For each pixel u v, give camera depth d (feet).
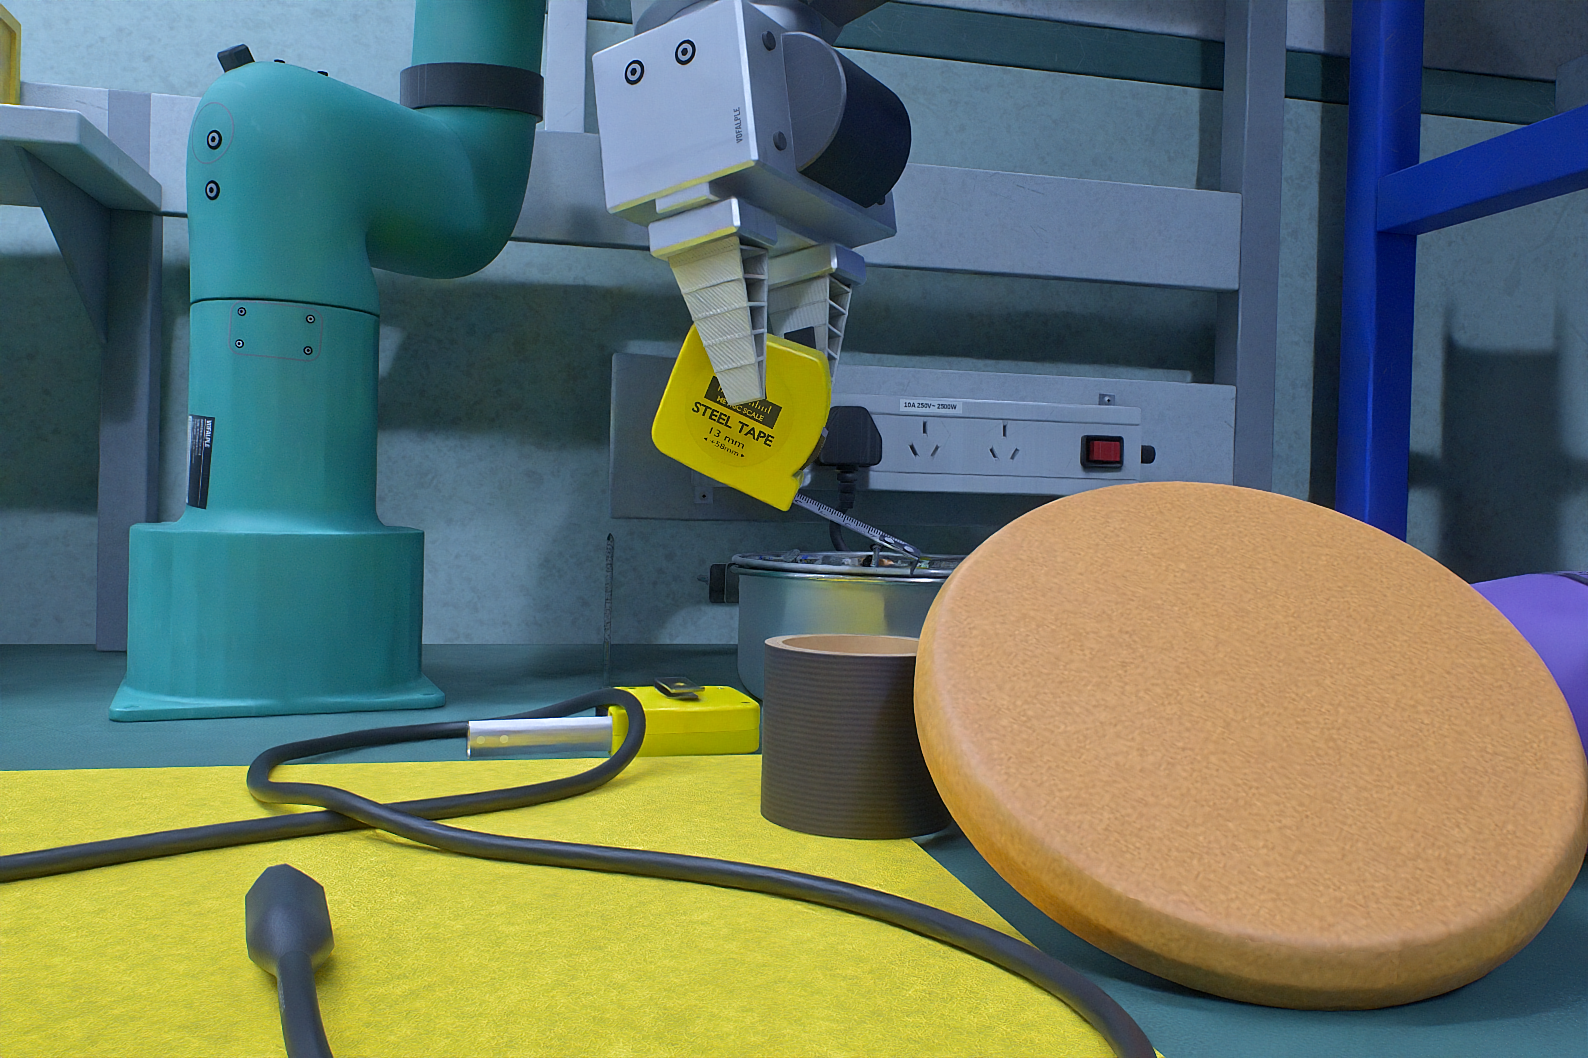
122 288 2.273
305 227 1.762
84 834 1.075
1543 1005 0.811
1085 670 0.946
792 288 1.539
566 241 2.457
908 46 2.812
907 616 1.720
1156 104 2.955
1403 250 2.872
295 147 1.752
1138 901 0.797
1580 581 1.164
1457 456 3.167
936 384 2.636
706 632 2.733
